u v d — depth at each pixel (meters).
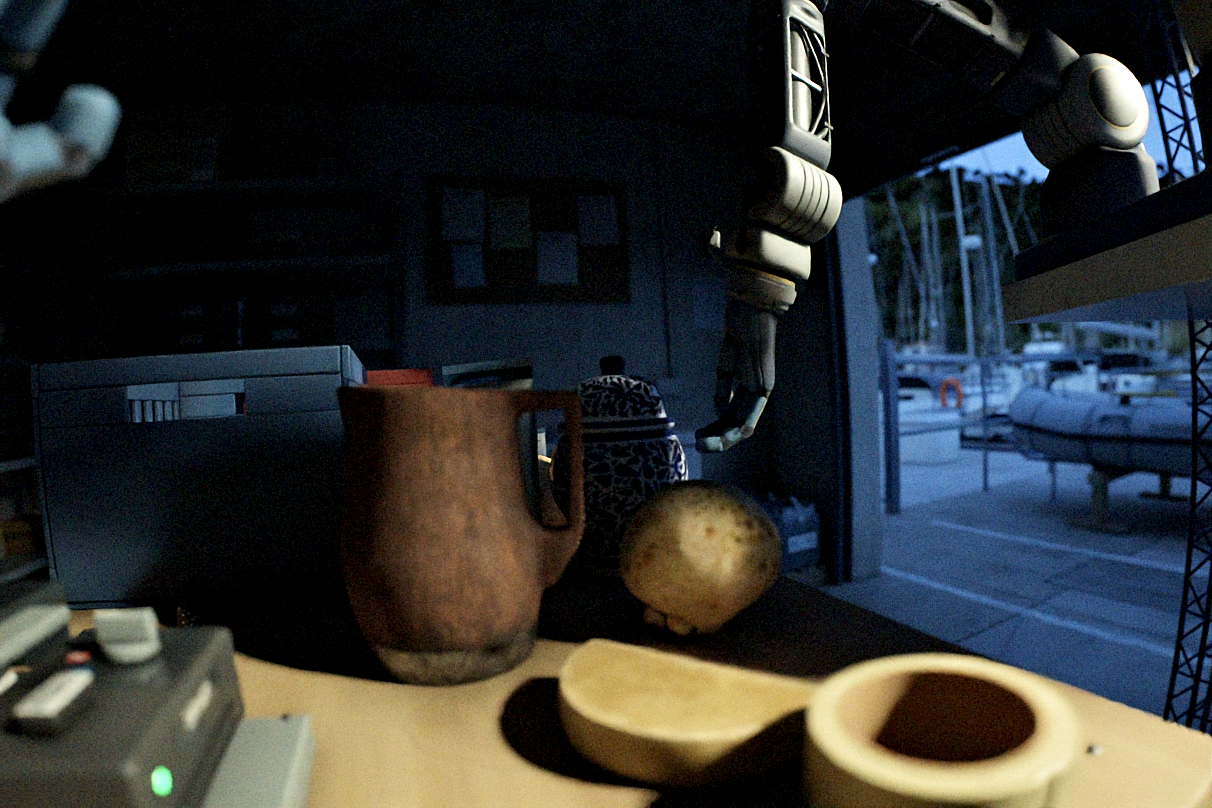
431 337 2.819
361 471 0.322
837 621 0.385
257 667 0.330
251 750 0.208
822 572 2.877
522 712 0.291
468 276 2.863
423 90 2.690
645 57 2.556
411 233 2.778
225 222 2.425
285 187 2.141
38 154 0.120
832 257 2.859
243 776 0.189
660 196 3.221
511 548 0.335
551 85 2.782
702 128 3.340
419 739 0.262
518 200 2.946
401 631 0.311
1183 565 2.258
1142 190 0.469
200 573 0.438
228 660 0.237
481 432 0.334
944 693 0.207
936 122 2.070
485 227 2.894
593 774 0.234
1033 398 3.728
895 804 0.143
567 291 3.044
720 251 0.570
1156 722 0.196
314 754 0.237
